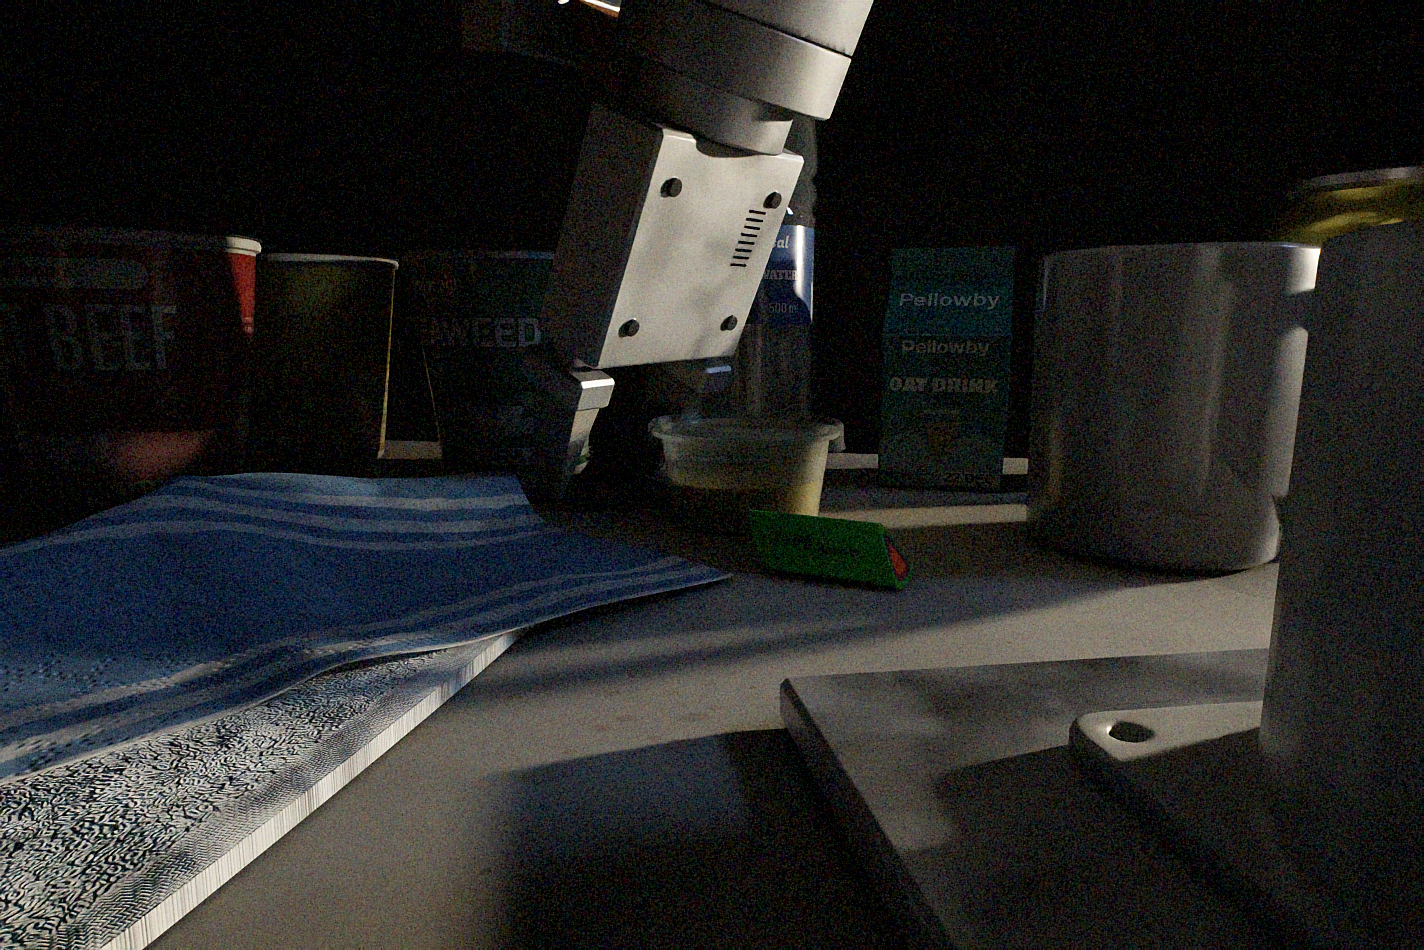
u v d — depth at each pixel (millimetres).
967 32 1920
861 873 124
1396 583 83
